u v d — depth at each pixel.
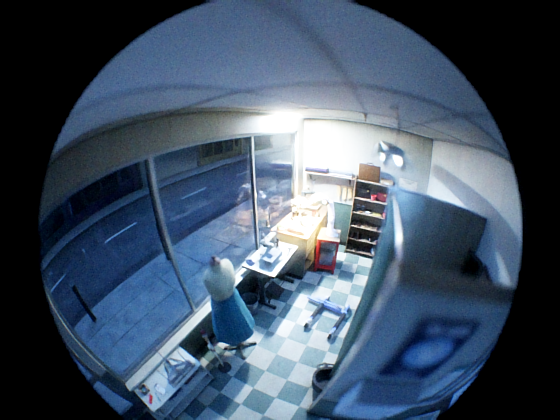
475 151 0.995
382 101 0.894
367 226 3.881
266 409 1.578
